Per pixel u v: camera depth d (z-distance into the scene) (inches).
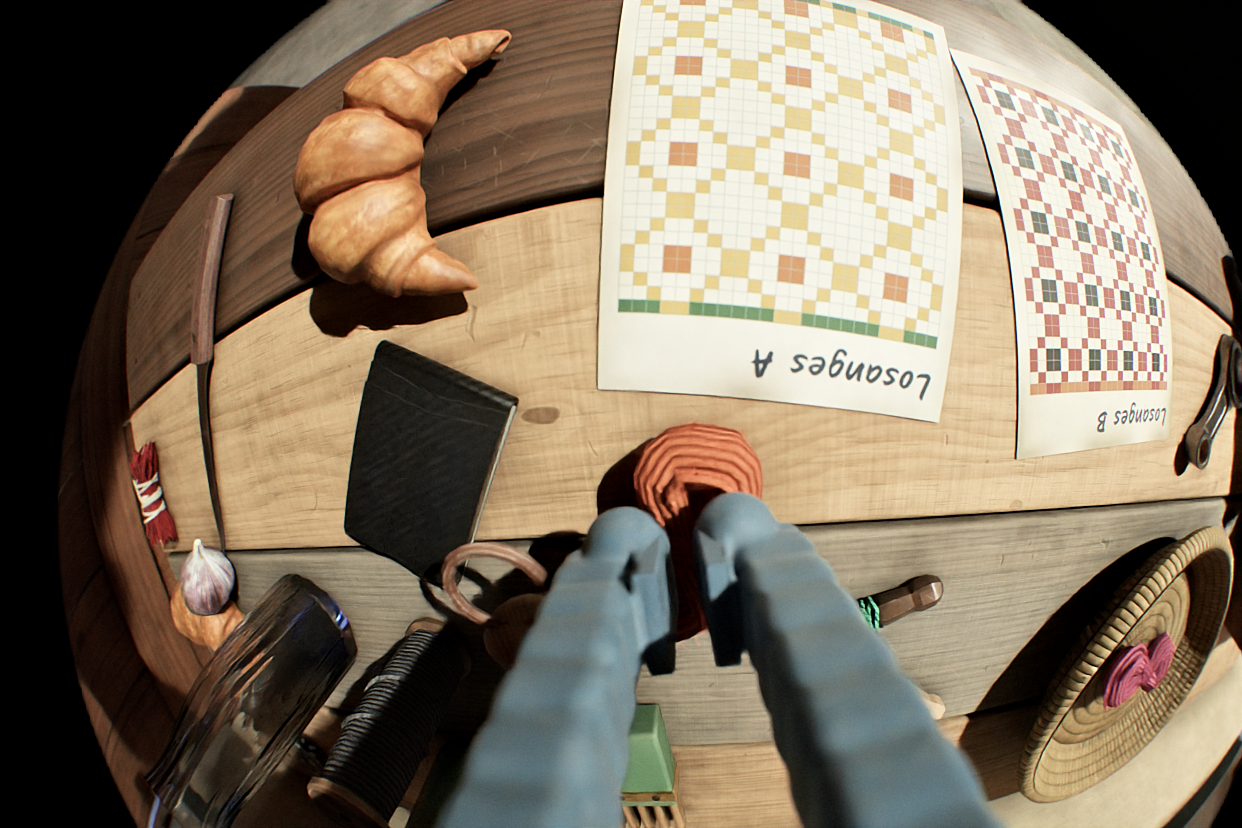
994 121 4.87
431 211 6.45
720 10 4.56
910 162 5.65
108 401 8.65
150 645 12.77
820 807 2.70
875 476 8.15
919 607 8.64
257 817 13.06
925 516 8.48
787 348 7.28
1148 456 7.28
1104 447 7.39
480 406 7.54
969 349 7.00
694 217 6.46
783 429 7.91
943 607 9.28
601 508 8.73
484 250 6.80
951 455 7.86
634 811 12.45
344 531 9.35
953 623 9.46
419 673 8.73
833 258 6.58
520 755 3.26
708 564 5.69
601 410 7.95
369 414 7.59
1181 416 6.64
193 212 5.38
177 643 15.33
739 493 6.70
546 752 3.28
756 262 6.72
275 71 17.73
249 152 5.04
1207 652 7.93
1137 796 10.08
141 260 7.84
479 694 11.19
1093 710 10.57
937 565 8.85
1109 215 5.08
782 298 6.94
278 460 8.67
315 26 14.49
